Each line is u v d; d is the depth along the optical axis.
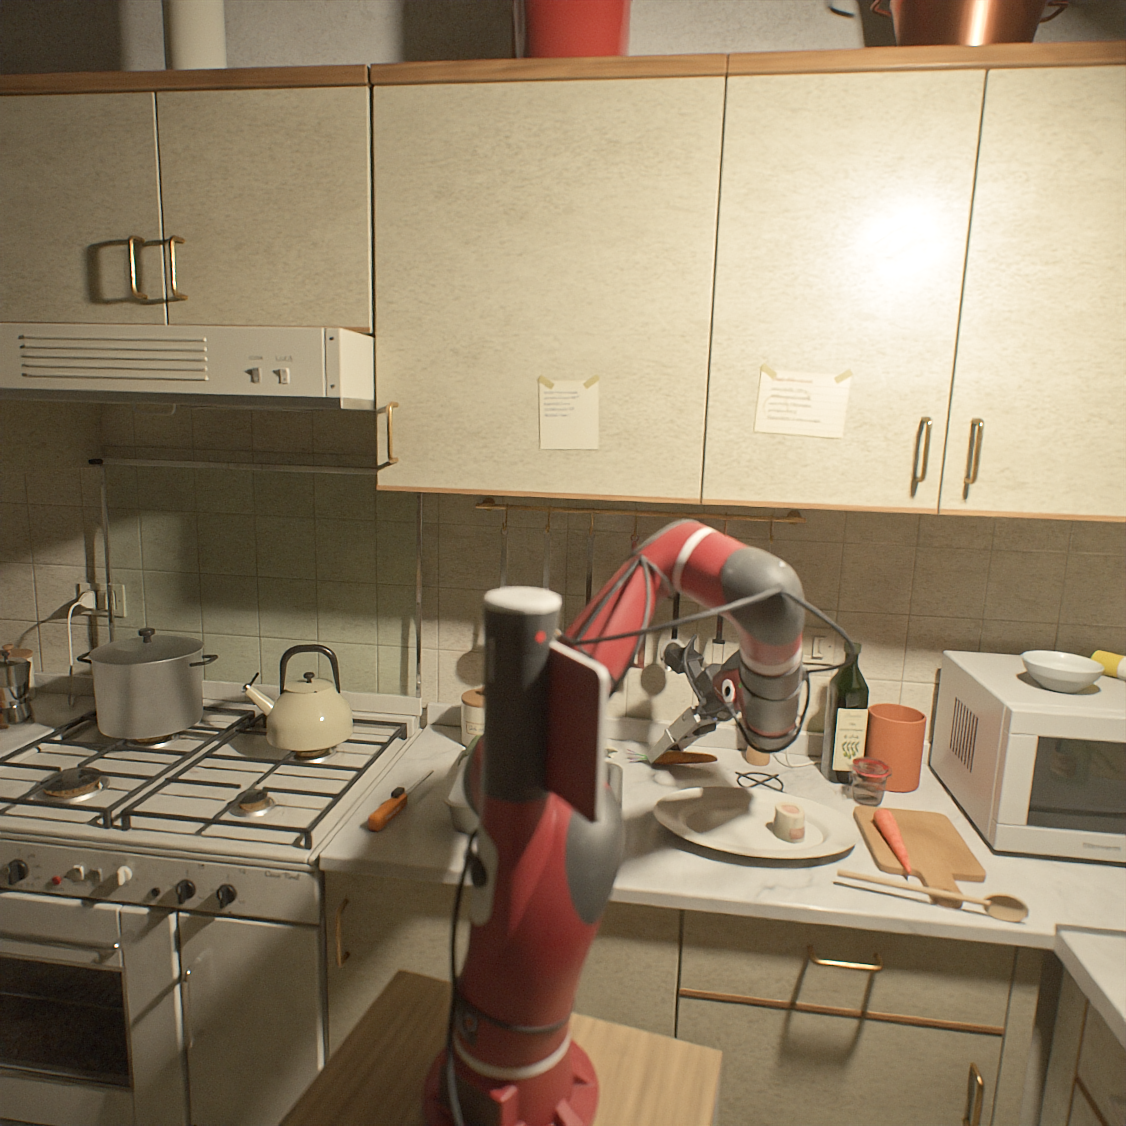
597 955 1.292
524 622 0.810
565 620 1.823
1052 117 1.232
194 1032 1.415
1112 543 1.634
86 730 1.855
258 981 1.378
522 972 0.852
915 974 1.222
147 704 1.695
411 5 1.648
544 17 1.365
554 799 0.910
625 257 1.354
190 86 1.399
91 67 1.762
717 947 1.261
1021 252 1.269
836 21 1.546
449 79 1.338
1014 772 1.337
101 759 1.704
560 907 0.854
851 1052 1.259
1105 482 1.308
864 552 1.705
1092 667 1.430
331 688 1.732
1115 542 1.633
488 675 0.837
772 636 1.080
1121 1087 1.021
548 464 1.431
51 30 1.761
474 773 1.034
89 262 1.488
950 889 1.240
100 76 1.417
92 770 1.554
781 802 1.421
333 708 1.705
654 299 1.359
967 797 1.494
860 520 1.696
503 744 0.836
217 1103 1.434
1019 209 1.260
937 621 1.708
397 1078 0.964
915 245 1.289
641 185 1.331
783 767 1.708
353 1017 1.377
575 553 1.793
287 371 1.326
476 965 0.876
